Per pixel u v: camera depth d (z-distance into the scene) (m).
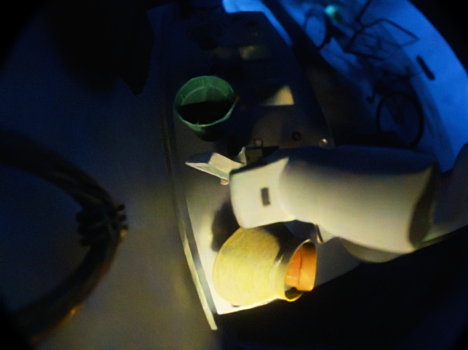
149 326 0.160
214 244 0.492
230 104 0.430
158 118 0.432
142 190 0.277
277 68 0.586
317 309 1.265
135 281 0.178
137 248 0.213
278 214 0.181
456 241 1.218
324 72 1.600
